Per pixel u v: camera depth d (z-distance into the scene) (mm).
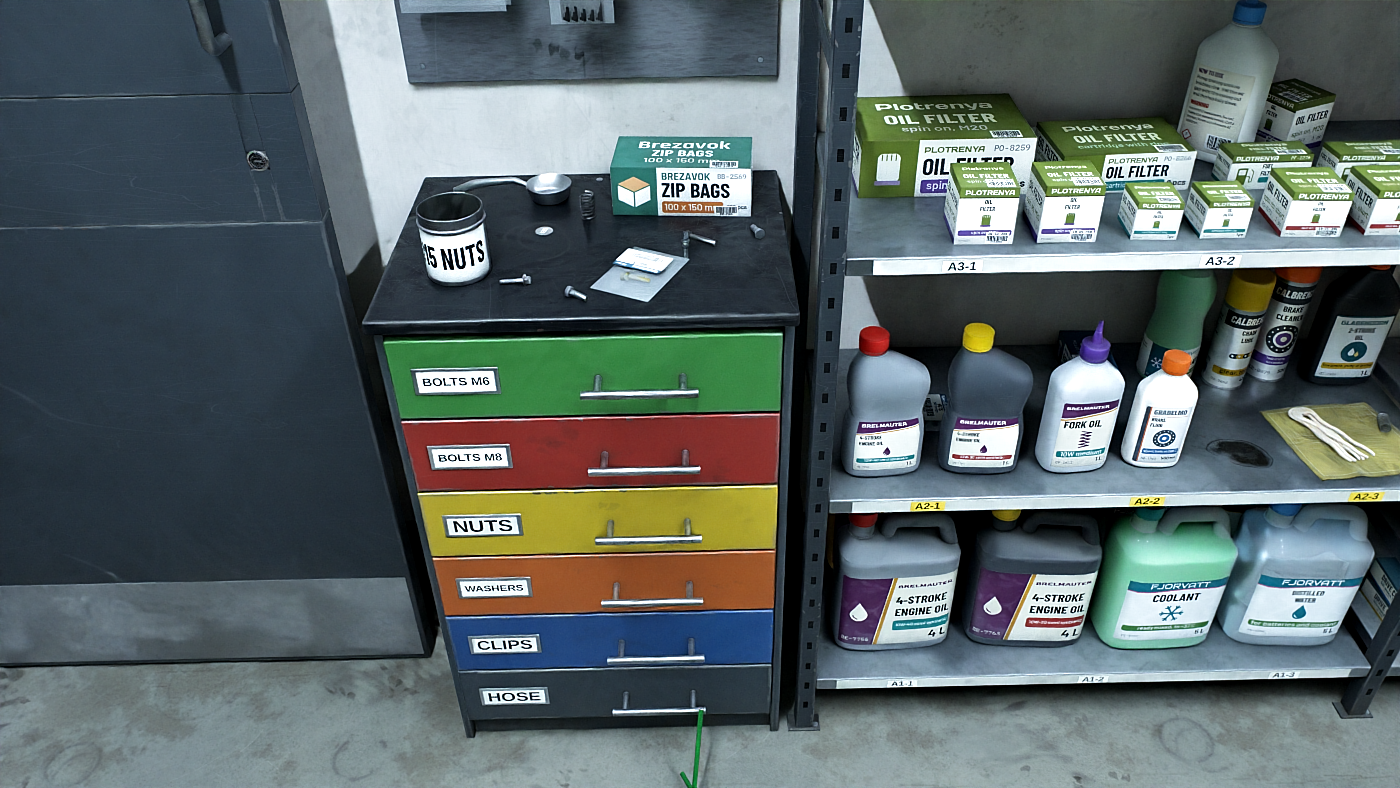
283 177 1453
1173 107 1656
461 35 1560
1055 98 1644
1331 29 1589
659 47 1575
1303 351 1796
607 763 1850
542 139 1670
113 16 1325
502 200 1628
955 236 1365
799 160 1661
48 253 1516
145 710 1952
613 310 1376
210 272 1537
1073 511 1753
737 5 1541
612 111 1645
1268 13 1573
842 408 1762
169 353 1618
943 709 1928
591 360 1405
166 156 1433
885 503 1588
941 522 1750
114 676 2014
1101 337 1510
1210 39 1482
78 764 1864
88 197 1466
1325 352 1753
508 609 1679
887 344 1502
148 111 1396
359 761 1860
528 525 1575
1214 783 1802
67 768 1858
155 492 1779
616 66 1590
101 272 1535
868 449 1588
